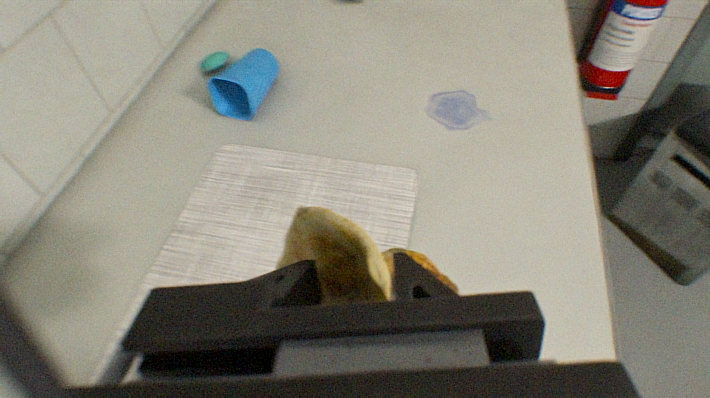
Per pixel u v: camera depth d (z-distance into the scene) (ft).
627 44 3.798
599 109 5.039
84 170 1.801
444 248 1.495
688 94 5.229
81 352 1.319
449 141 1.811
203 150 1.842
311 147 1.824
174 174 1.764
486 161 1.733
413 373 0.241
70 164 1.776
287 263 0.524
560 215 1.557
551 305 1.349
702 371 3.911
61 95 1.679
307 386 0.244
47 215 1.660
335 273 0.470
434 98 1.984
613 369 0.225
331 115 1.942
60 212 1.667
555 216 1.555
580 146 1.762
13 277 1.494
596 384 0.220
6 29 1.416
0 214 1.500
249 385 0.249
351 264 0.442
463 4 2.490
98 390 0.260
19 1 1.444
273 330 0.282
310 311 0.291
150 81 2.164
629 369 3.962
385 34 2.328
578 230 1.514
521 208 1.584
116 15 1.895
